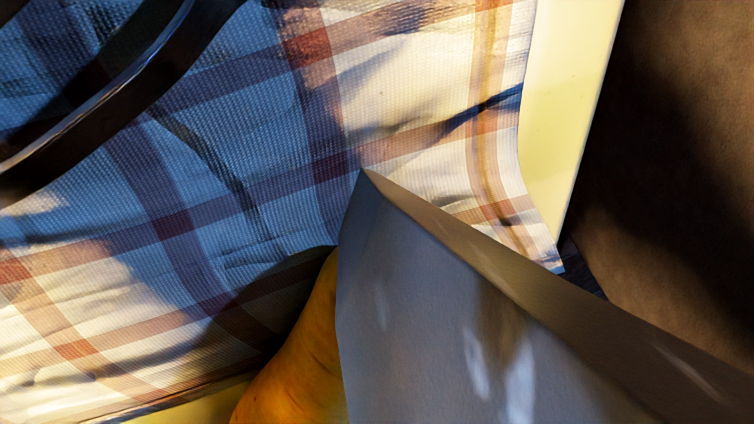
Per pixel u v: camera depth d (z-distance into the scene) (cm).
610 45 24.1
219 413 32.8
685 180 84.0
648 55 85.6
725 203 79.2
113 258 23.3
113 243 22.8
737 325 81.1
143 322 26.1
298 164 23.0
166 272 24.6
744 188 76.3
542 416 5.7
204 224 23.6
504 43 22.2
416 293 8.0
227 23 18.5
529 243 30.9
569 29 22.8
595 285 230.3
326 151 23.0
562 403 5.5
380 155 24.0
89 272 23.4
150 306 25.6
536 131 25.9
